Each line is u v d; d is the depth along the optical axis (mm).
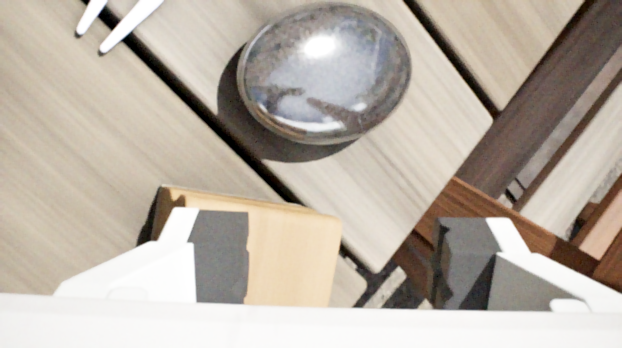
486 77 325
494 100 330
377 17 267
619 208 582
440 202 382
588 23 541
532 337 76
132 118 248
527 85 515
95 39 239
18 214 233
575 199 553
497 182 510
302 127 255
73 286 96
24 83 229
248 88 248
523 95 514
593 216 581
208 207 224
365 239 302
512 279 111
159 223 246
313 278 245
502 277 114
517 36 332
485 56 324
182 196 226
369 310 82
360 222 300
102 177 245
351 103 259
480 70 323
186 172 260
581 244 565
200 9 256
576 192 553
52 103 234
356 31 257
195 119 260
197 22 256
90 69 239
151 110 251
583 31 539
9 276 233
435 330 76
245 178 272
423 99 309
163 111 253
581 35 538
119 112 246
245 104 252
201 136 261
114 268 102
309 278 245
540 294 106
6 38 225
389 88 268
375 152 300
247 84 248
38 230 236
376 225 304
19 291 235
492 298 117
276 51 246
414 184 311
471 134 324
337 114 258
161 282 108
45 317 75
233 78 265
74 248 243
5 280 232
